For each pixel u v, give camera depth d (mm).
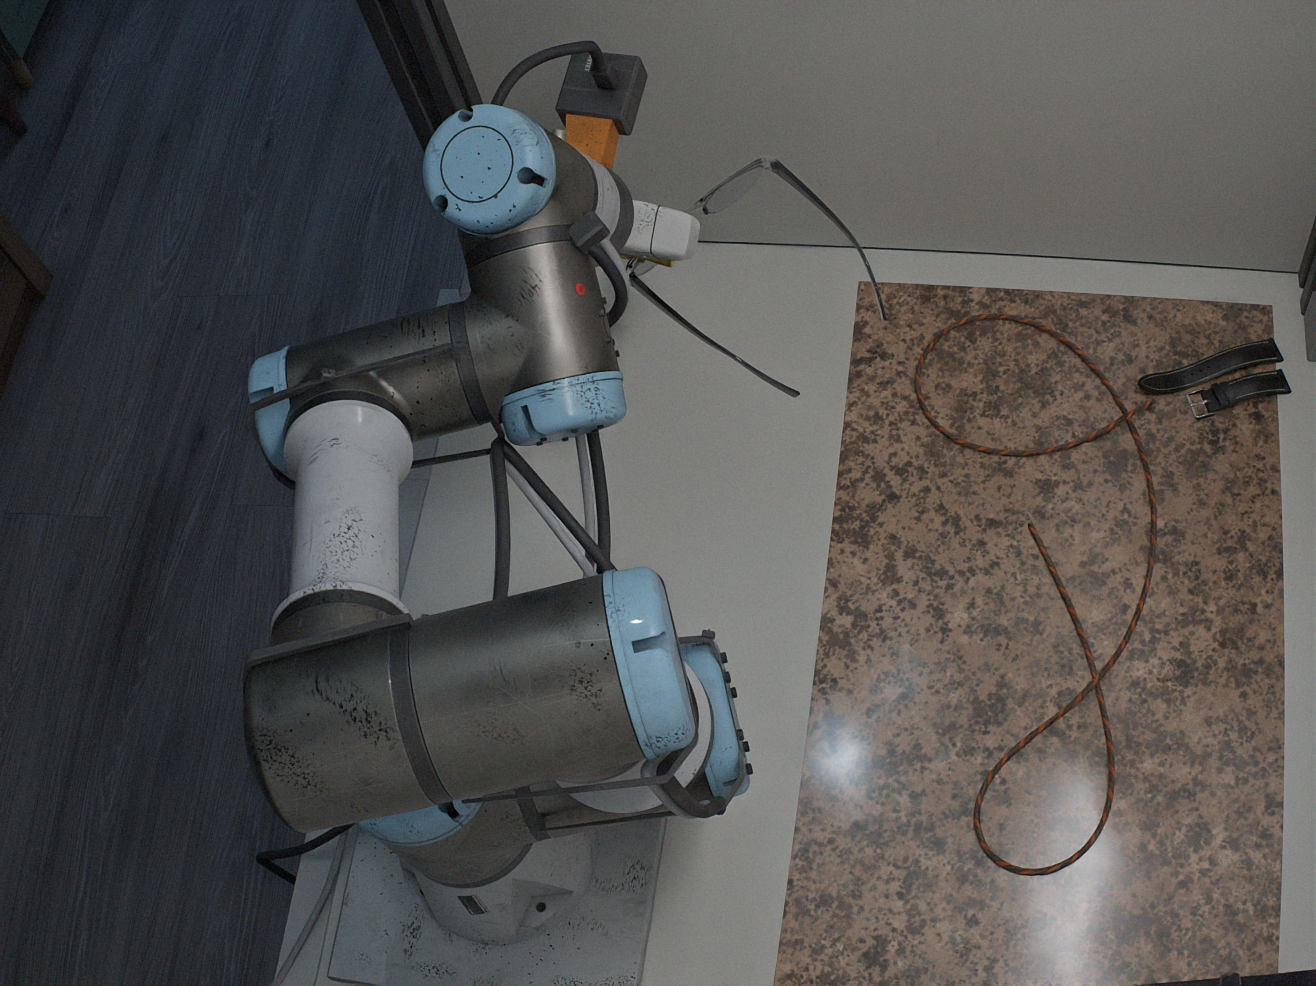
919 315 1125
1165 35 902
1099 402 1068
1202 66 919
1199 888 902
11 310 2279
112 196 2447
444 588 1086
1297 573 985
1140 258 1112
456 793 587
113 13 2675
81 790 1955
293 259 2310
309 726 573
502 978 939
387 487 695
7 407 2279
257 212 2369
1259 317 1077
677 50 994
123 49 2620
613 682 566
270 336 2248
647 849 963
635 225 871
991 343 1104
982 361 1098
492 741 571
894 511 1055
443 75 992
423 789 582
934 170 1064
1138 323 1092
